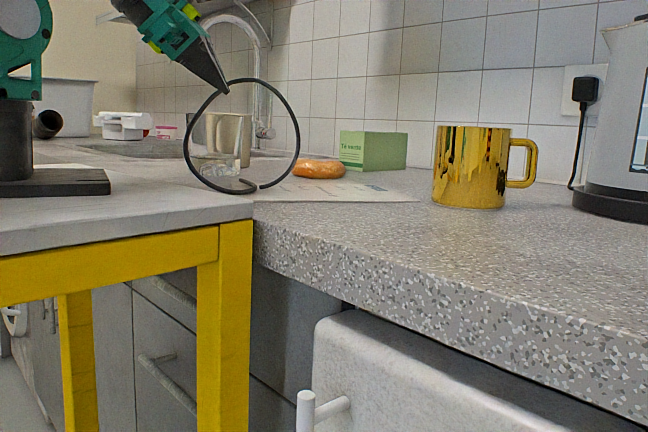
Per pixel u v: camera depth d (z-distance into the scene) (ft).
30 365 5.329
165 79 6.303
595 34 2.524
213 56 1.773
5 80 1.249
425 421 0.979
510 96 2.901
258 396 1.677
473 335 0.886
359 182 2.396
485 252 1.129
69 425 2.146
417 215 1.564
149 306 2.337
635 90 1.641
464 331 0.899
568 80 2.616
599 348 0.724
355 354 1.118
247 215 1.321
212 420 1.361
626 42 1.697
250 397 1.716
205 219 1.220
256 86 4.403
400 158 3.181
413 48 3.395
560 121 2.696
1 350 6.243
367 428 1.103
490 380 0.958
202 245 1.230
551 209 1.815
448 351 1.077
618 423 0.822
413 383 0.998
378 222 1.421
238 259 1.318
